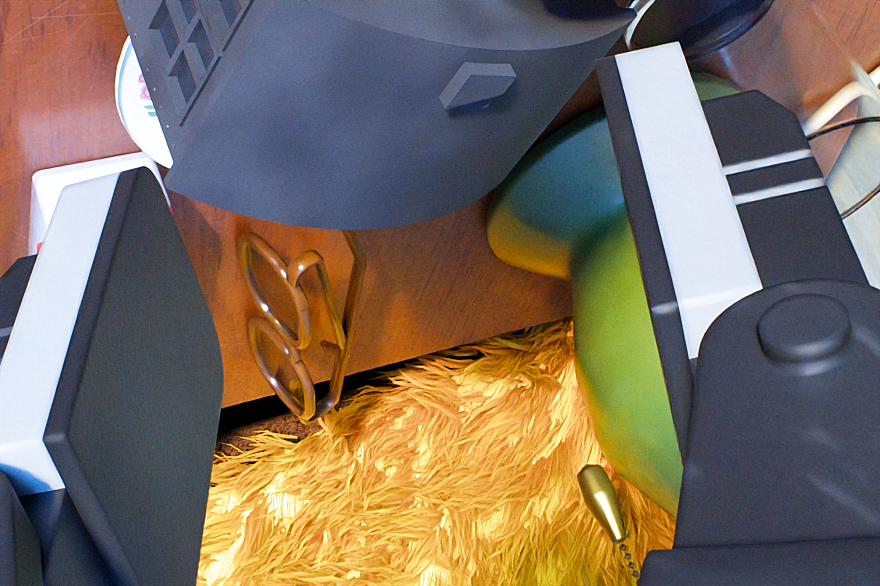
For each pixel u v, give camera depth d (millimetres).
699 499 78
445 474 796
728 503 77
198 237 586
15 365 106
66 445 98
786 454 79
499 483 789
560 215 626
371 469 797
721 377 85
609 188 616
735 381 85
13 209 525
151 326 120
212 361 135
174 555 114
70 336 107
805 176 108
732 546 69
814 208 105
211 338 136
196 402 128
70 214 122
